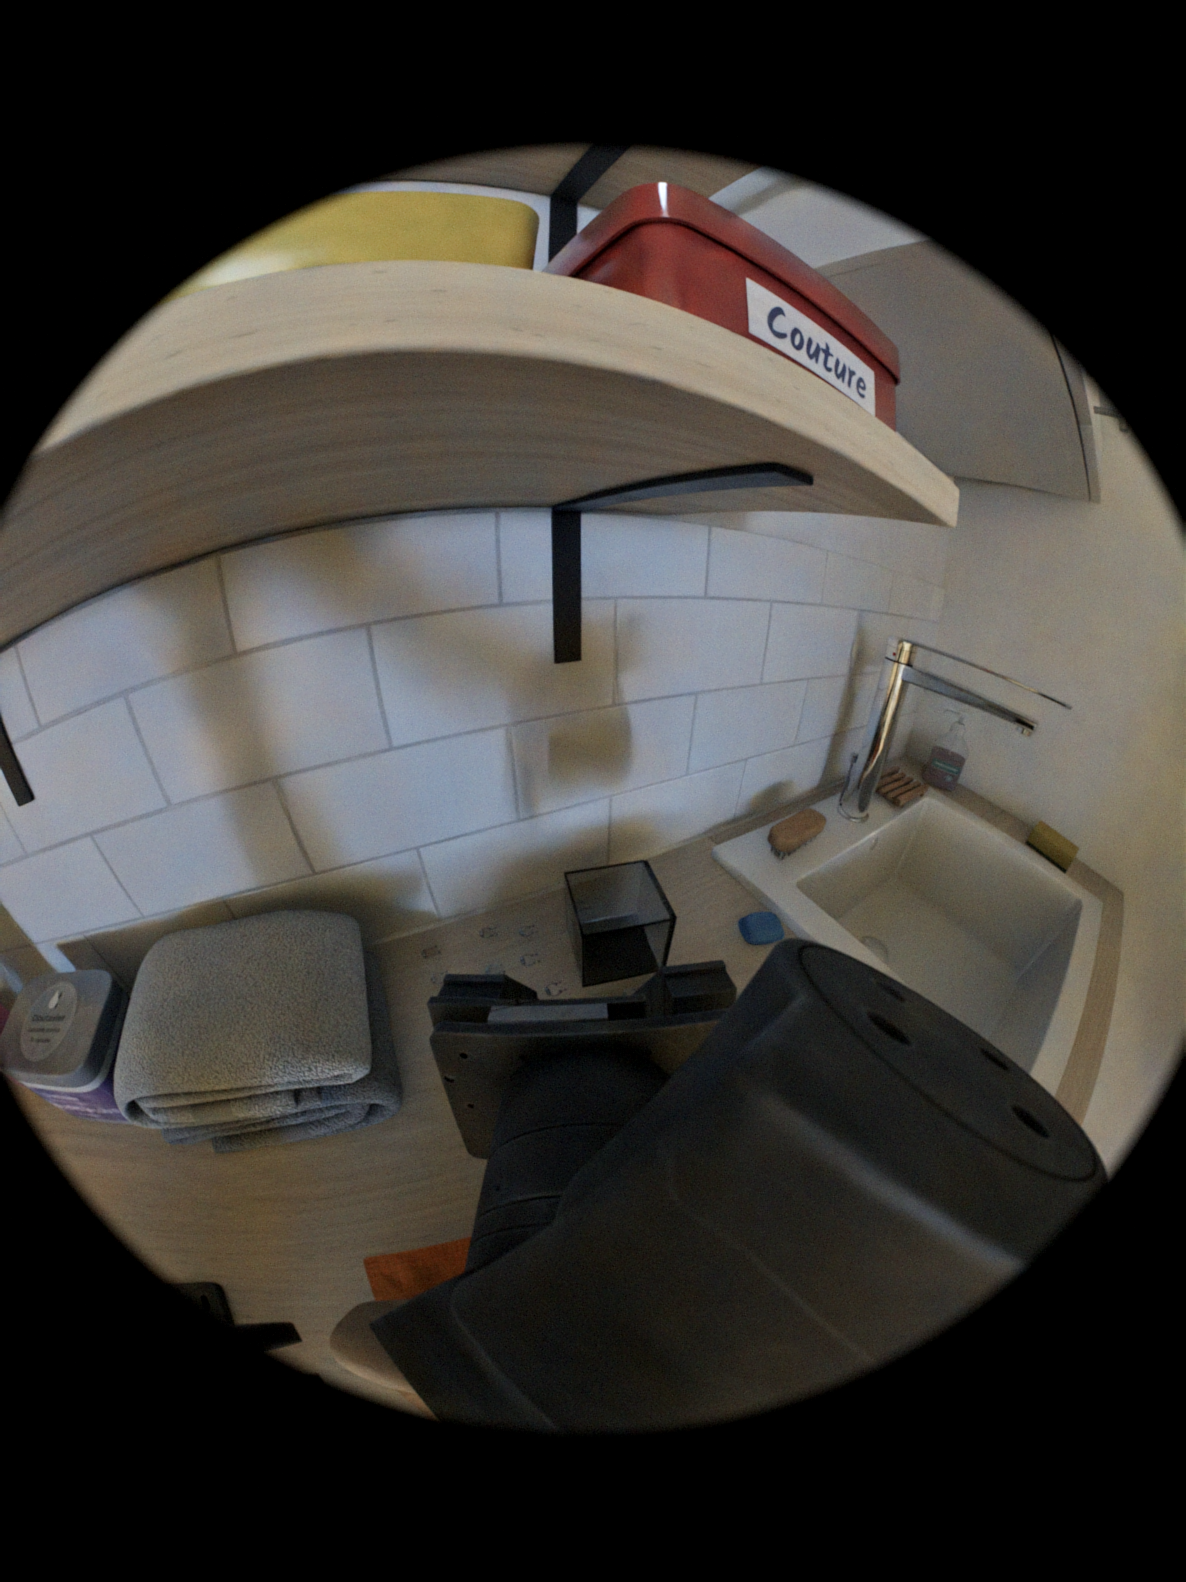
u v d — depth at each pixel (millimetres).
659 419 84
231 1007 202
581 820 435
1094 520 267
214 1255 96
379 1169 199
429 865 376
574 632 328
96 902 213
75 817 182
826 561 418
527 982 356
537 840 421
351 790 308
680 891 458
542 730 364
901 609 538
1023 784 539
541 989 350
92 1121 128
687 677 408
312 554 215
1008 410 184
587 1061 111
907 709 700
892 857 624
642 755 430
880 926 603
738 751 499
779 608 419
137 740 199
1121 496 199
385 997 331
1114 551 256
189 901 269
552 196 109
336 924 301
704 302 65
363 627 257
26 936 165
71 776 171
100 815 197
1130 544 223
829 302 71
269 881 304
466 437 96
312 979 242
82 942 211
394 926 390
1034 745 505
